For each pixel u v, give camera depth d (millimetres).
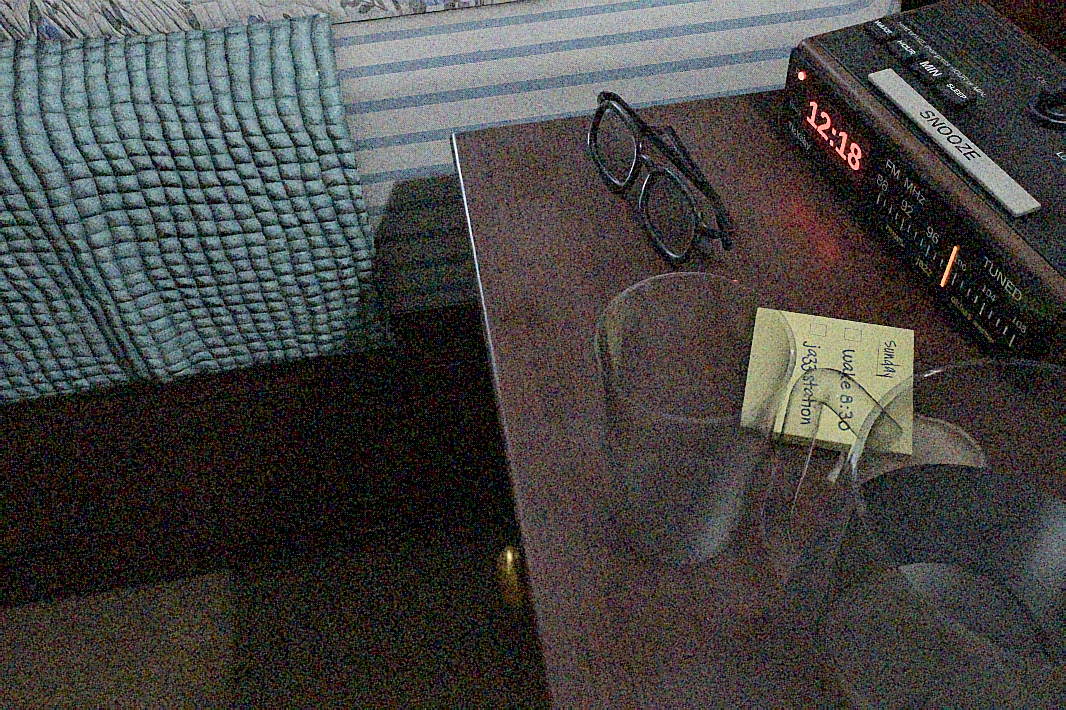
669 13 678
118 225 691
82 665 1067
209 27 656
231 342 795
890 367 483
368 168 716
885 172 522
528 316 524
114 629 1092
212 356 803
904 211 517
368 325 806
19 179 650
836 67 551
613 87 699
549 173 598
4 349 762
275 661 1062
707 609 414
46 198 661
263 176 683
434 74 673
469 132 626
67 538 940
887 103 526
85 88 638
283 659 1063
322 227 724
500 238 563
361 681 1044
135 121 643
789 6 686
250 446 949
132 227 695
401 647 1066
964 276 487
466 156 611
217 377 864
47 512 973
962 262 485
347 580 1120
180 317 766
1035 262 450
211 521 1028
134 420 889
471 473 1033
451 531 1155
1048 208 469
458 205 755
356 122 686
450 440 985
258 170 679
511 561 518
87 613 1106
